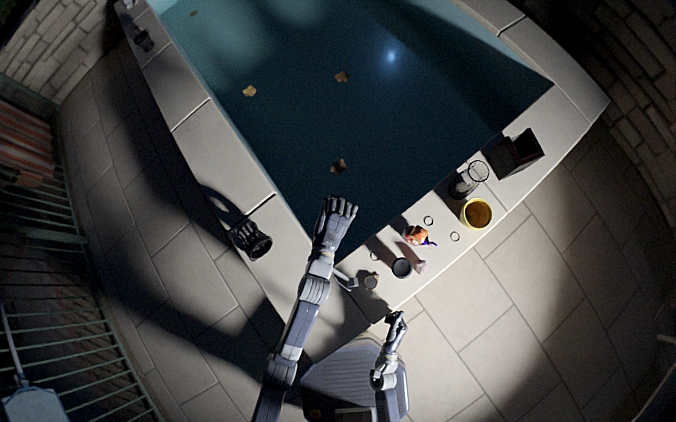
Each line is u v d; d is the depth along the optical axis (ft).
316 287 2.099
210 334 5.009
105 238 5.847
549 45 3.122
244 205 3.452
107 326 5.464
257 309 4.942
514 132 3.034
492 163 2.979
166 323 5.202
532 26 3.214
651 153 3.450
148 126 6.154
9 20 6.247
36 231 4.431
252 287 5.025
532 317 4.095
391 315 2.769
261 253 3.249
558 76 3.031
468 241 2.942
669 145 2.925
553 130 2.942
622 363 3.479
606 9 2.679
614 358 3.553
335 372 3.768
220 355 4.907
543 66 3.092
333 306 3.074
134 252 5.610
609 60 3.302
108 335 5.423
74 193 6.349
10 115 4.683
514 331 4.120
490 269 4.387
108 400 5.165
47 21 4.869
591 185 4.221
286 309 3.154
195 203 5.514
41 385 5.658
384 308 2.981
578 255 4.089
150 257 5.516
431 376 4.247
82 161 6.491
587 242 4.085
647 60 2.533
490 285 4.335
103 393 5.218
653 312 3.470
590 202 4.186
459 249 2.946
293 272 3.212
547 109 2.996
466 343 4.242
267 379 2.280
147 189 5.817
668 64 2.157
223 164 3.605
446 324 4.361
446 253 2.964
